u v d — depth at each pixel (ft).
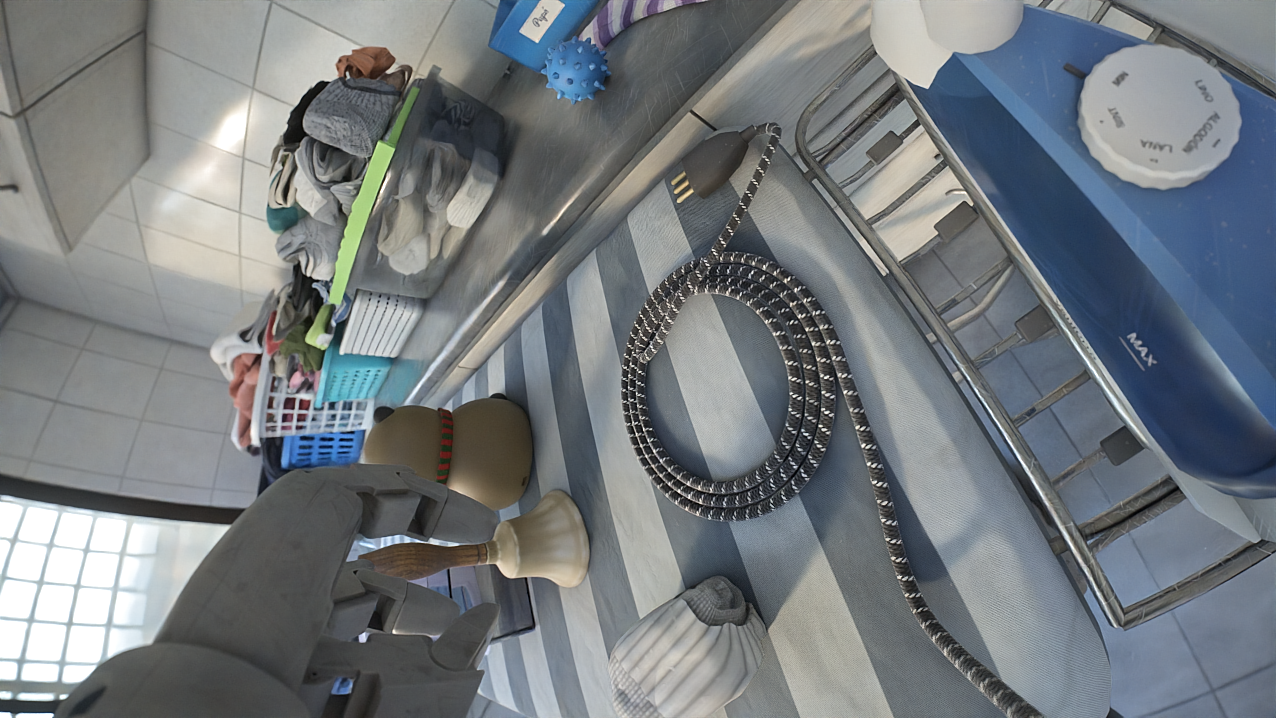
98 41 0.850
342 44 1.813
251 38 1.531
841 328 0.588
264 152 2.017
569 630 0.703
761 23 0.824
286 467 2.569
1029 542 0.308
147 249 1.975
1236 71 0.264
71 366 1.668
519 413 1.079
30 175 0.645
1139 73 0.233
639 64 0.995
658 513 0.685
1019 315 2.164
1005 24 0.341
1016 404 1.983
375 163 1.081
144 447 1.958
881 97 0.721
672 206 0.979
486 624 0.327
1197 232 0.193
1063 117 0.304
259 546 0.188
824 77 1.097
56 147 0.765
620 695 0.390
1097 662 0.188
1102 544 0.257
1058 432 1.730
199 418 2.587
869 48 0.747
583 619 0.692
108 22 0.870
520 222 1.205
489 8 2.024
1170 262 0.207
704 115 1.073
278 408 2.187
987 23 0.341
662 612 0.440
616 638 0.615
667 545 0.641
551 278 1.405
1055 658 0.212
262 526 0.205
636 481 0.754
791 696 0.374
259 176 2.109
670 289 0.857
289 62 1.731
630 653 0.418
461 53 2.157
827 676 0.363
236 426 2.449
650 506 0.705
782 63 1.017
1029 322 0.422
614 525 0.746
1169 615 0.818
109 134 1.125
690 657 0.383
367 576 0.373
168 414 2.329
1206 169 0.182
